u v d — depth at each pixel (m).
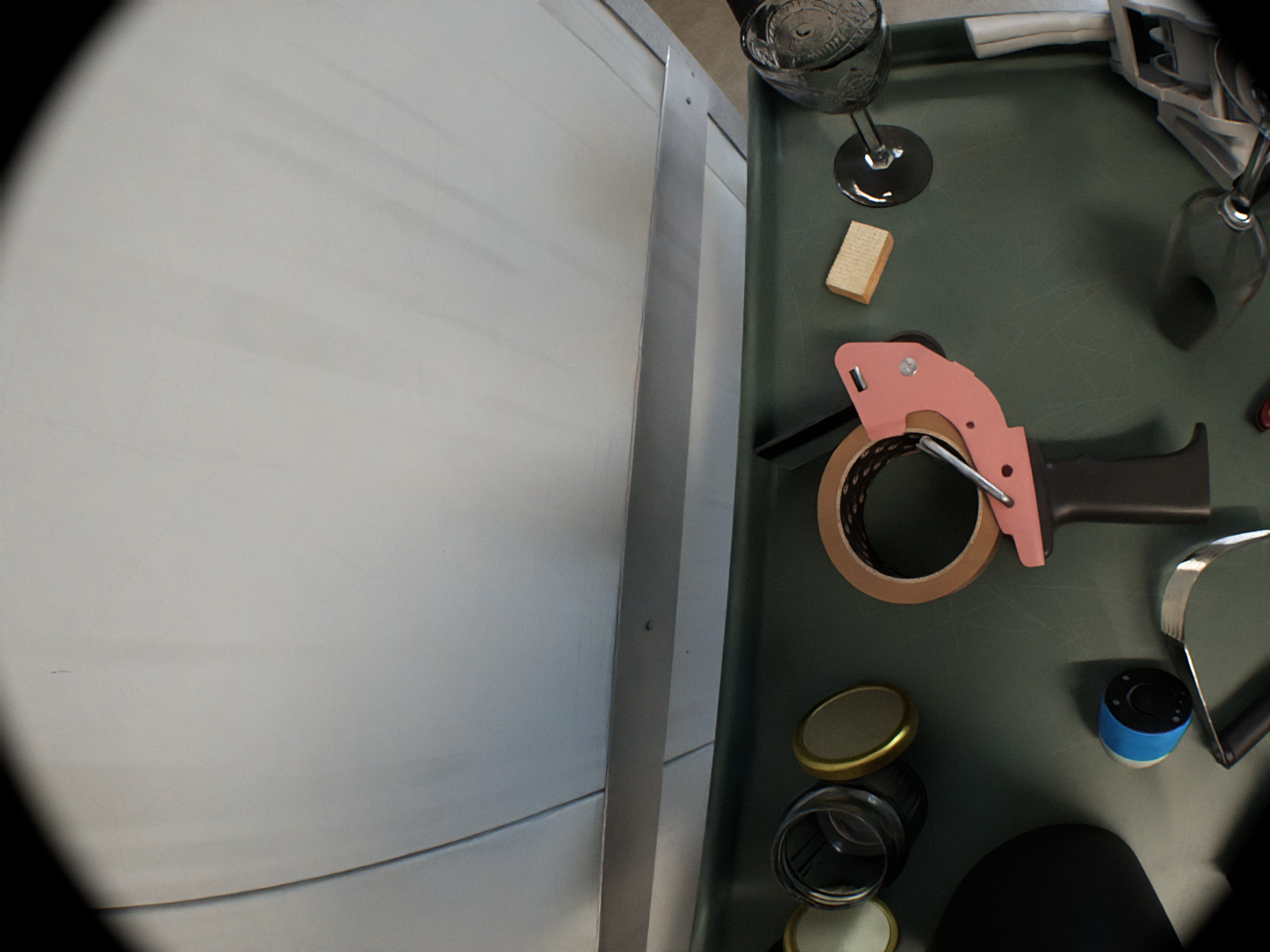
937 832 0.314
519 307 0.320
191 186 0.166
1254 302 0.248
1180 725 0.213
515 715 0.313
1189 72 0.226
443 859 0.262
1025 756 0.297
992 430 0.286
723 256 0.524
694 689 0.477
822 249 0.414
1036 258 0.334
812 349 0.409
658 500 0.428
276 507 0.207
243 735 0.186
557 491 0.346
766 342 0.409
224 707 0.181
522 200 0.318
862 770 0.290
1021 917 0.181
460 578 0.286
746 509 0.385
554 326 0.343
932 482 0.356
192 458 0.177
